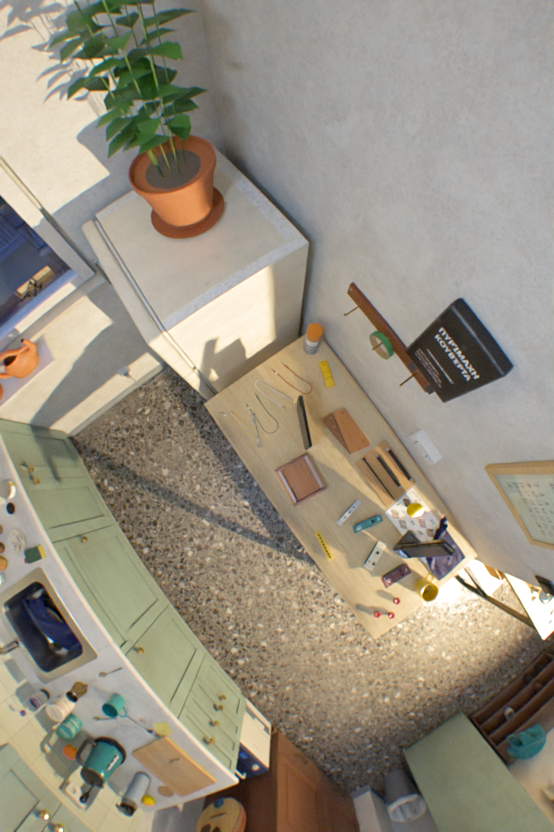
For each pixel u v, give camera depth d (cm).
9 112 53.6
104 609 138.8
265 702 195.7
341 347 142.4
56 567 129.1
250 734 162.5
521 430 68.8
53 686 117.5
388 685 197.2
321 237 97.7
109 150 61.1
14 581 127.1
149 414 232.5
